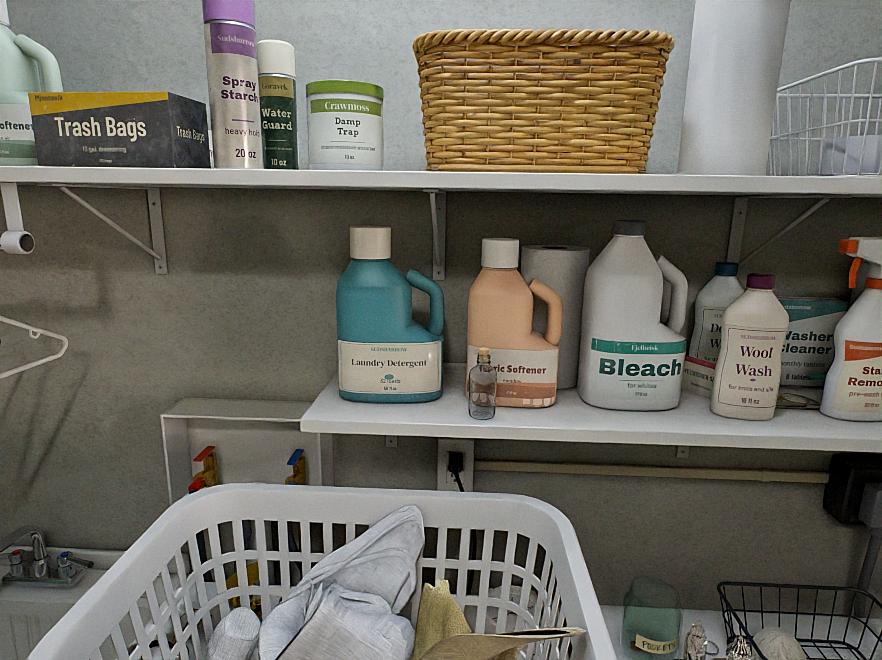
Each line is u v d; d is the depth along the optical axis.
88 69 0.968
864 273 0.929
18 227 0.743
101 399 1.114
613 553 1.134
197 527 0.779
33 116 0.756
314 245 1.019
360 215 1.002
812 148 0.937
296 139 0.892
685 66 0.918
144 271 1.048
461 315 1.035
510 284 0.795
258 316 1.056
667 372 0.808
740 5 0.673
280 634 0.633
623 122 0.695
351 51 0.939
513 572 0.794
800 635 0.890
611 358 0.805
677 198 0.967
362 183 0.697
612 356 0.804
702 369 0.888
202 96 0.969
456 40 0.671
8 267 1.060
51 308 1.074
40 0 0.946
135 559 0.653
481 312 0.805
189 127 0.779
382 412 0.805
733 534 1.110
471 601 0.808
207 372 1.088
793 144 0.937
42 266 1.056
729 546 1.117
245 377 1.087
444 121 0.708
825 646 0.859
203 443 1.118
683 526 1.112
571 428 0.759
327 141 0.752
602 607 0.945
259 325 1.060
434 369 0.836
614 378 0.811
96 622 0.580
